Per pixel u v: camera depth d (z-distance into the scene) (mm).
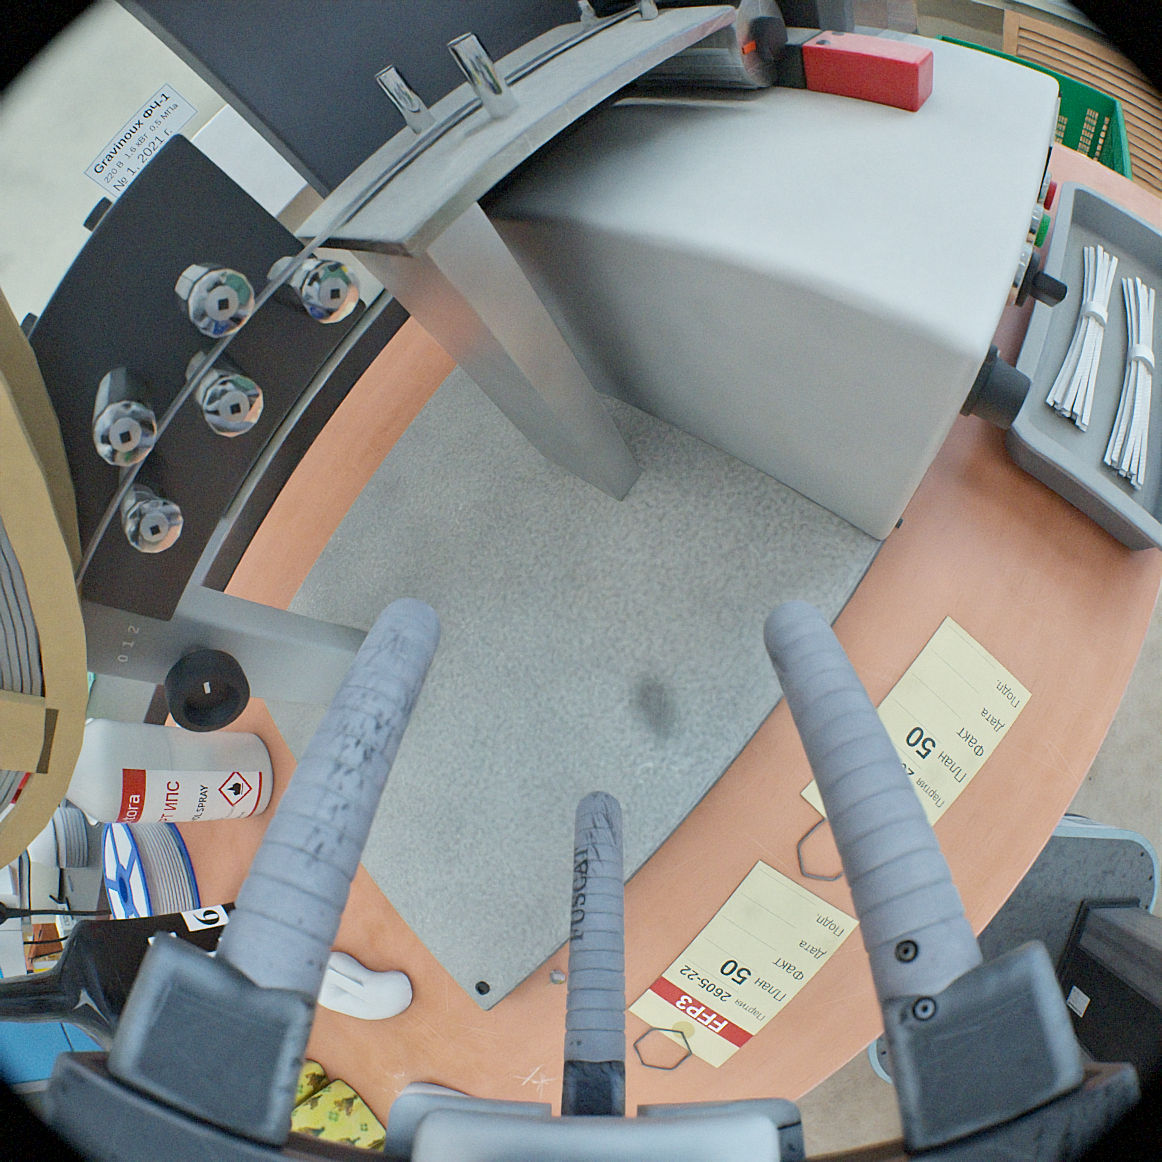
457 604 267
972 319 78
